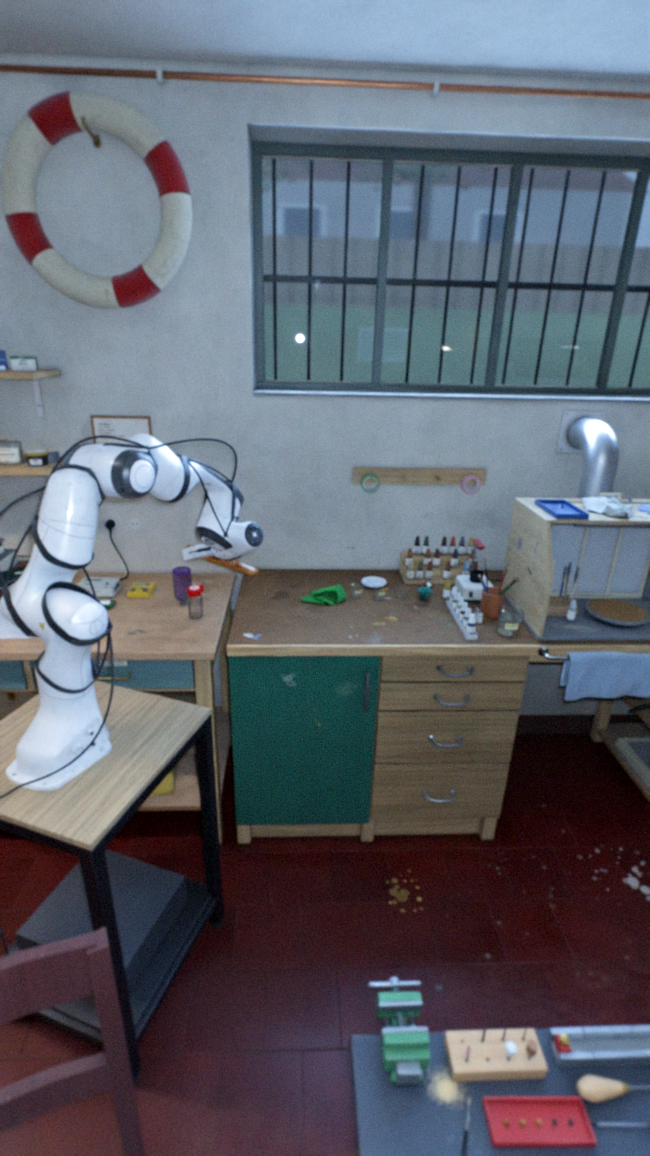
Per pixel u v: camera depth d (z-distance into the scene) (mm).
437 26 1422
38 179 1721
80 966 753
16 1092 774
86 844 1045
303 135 1781
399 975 1594
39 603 1127
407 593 2040
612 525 1706
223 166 1727
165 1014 1489
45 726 1200
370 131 1734
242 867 1910
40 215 1757
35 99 1647
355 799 1919
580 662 1658
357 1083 735
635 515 1745
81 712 1228
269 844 2000
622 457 2121
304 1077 1368
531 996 1550
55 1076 792
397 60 1596
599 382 2181
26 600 1140
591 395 2133
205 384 1965
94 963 750
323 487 2120
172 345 1913
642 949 1679
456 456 2095
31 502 2099
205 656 1669
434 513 2176
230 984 1562
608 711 2498
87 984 763
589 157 1898
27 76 1627
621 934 1721
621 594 2006
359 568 2251
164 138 1633
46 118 1585
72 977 754
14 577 1855
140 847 1976
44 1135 1258
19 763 1191
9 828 1115
